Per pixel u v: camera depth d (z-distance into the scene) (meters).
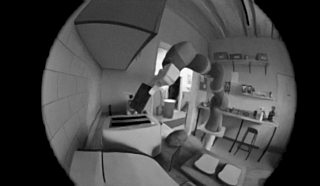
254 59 0.897
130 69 0.891
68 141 0.065
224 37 1.497
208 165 0.221
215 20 1.004
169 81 0.230
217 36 1.649
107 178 0.052
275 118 0.527
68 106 0.107
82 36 0.096
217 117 0.758
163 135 0.524
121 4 0.090
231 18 0.725
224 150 1.225
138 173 0.099
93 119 0.388
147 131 0.264
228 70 1.696
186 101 4.580
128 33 0.188
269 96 0.717
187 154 0.342
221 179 0.129
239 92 1.482
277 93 0.519
